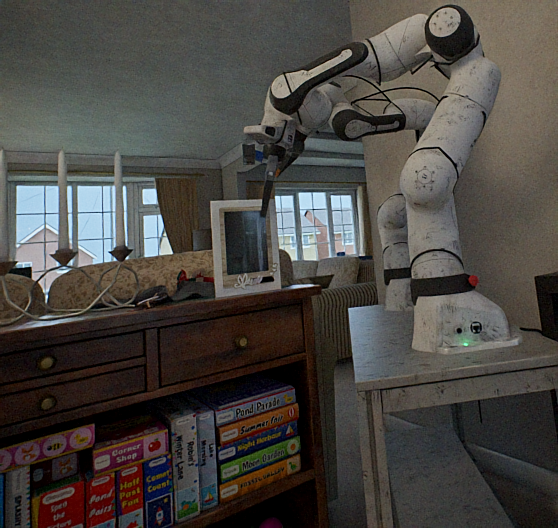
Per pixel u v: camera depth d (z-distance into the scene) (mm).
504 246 1697
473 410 1815
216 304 964
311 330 1111
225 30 2878
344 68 1034
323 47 3254
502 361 763
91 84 3455
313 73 1041
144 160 5745
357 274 4043
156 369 893
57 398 794
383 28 2269
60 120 4138
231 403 997
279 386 1090
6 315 1175
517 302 1652
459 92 949
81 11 2512
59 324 796
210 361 958
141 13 2593
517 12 1651
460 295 904
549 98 1551
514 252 1662
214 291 1098
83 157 5335
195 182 6002
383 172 2269
